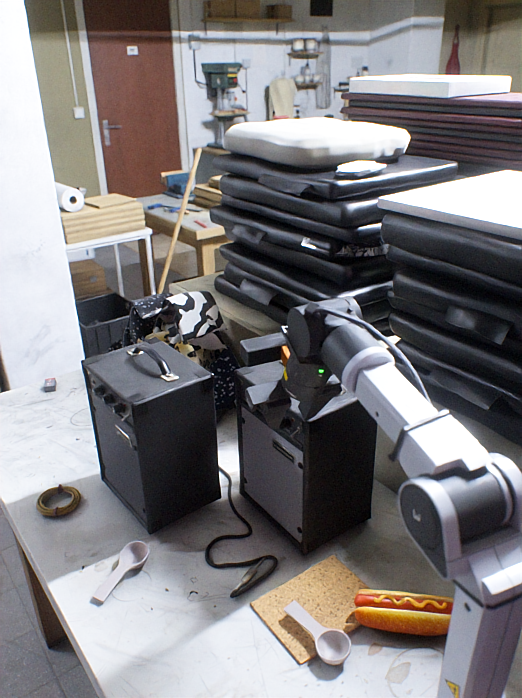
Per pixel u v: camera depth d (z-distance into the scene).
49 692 1.649
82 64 4.897
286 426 0.928
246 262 1.501
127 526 1.090
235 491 1.172
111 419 1.044
